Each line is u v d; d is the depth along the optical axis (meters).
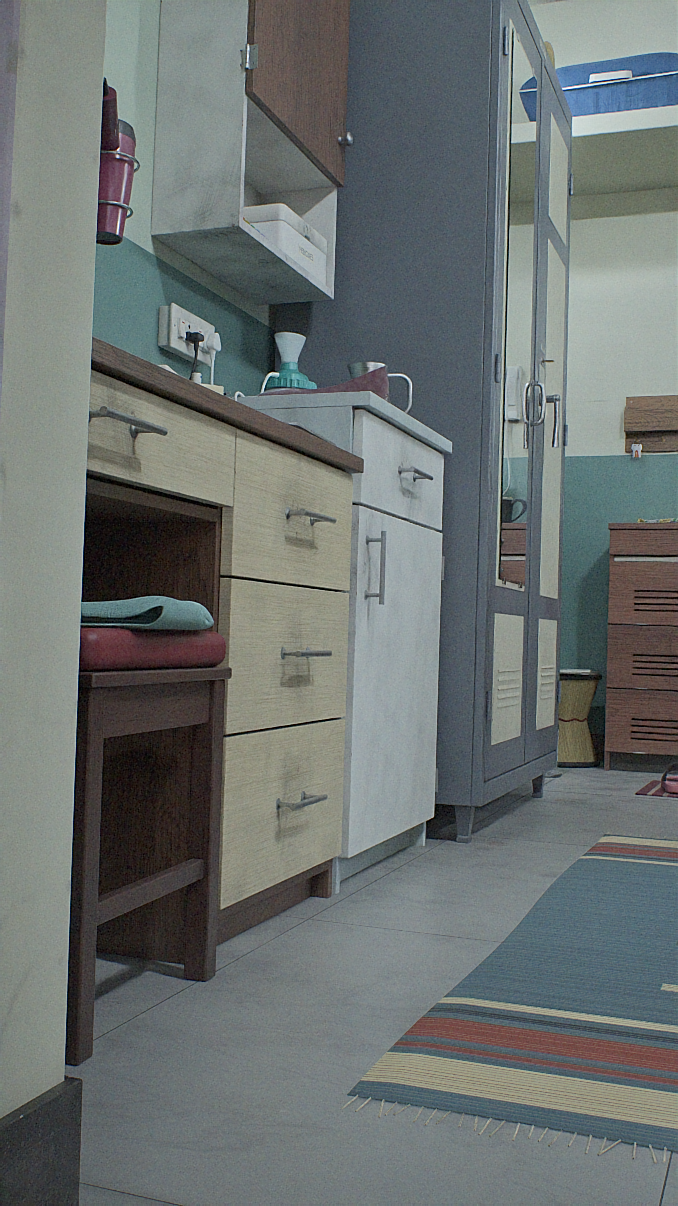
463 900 1.998
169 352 2.310
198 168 2.200
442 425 2.582
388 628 2.196
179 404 1.445
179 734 1.573
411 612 2.330
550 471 3.185
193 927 1.490
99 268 2.068
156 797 1.582
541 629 3.106
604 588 4.459
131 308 2.172
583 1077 1.185
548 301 3.120
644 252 4.459
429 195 2.615
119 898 1.276
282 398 2.088
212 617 1.564
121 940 1.591
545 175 3.067
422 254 2.615
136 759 1.594
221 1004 1.397
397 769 2.264
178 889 1.565
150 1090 1.127
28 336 0.829
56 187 0.857
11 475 0.814
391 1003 1.422
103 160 1.919
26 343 0.827
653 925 1.841
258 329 2.696
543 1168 0.984
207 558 1.570
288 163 2.497
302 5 2.381
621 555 4.174
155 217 2.228
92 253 0.903
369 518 2.084
